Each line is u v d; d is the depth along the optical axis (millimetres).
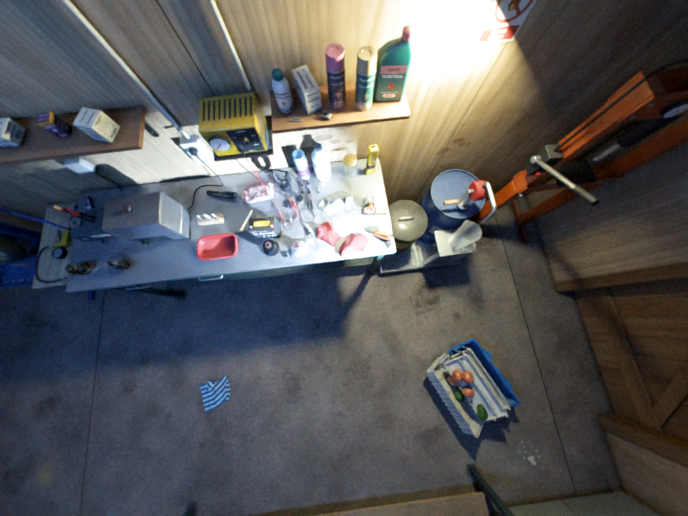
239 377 2057
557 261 2160
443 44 913
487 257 2277
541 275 2231
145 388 2046
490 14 831
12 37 736
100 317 2189
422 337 2116
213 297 2219
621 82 1193
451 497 1679
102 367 2089
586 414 1961
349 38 854
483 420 1814
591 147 1728
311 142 1332
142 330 2158
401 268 2256
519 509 1717
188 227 1403
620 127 1544
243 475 1891
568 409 1971
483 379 1787
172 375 2067
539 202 2273
